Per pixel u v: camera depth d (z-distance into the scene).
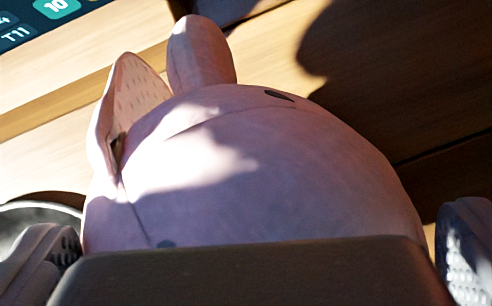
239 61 0.370
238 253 0.051
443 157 0.353
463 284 0.132
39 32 0.353
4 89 0.359
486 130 0.356
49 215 0.393
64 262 0.138
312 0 0.359
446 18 0.347
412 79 0.353
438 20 0.348
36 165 0.400
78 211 0.386
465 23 0.345
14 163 0.403
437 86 0.351
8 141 0.402
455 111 0.350
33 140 0.399
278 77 0.367
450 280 0.141
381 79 0.356
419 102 0.353
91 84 0.359
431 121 0.353
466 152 0.351
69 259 0.141
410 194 0.358
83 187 0.395
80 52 0.348
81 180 0.395
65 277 0.051
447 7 0.346
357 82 0.359
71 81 0.350
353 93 0.360
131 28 0.341
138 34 0.341
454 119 0.351
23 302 0.111
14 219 0.399
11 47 0.359
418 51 0.351
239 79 0.371
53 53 0.351
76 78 0.350
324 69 0.362
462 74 0.348
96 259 0.052
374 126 0.359
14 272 0.120
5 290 0.114
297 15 0.362
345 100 0.361
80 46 0.348
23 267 0.123
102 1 0.344
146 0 0.339
